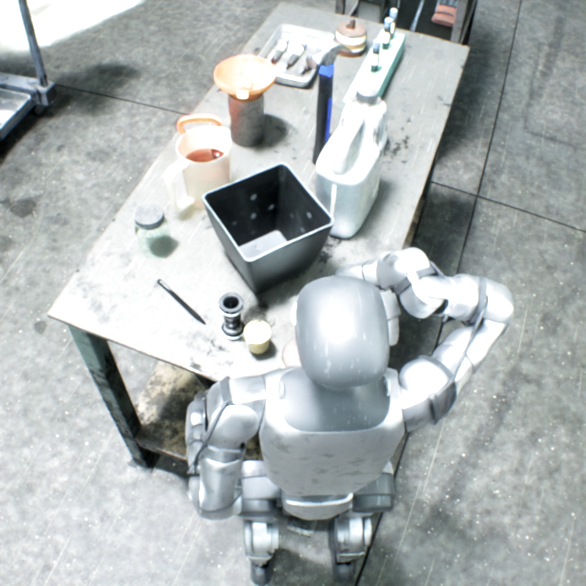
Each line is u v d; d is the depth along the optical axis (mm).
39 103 2846
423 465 1993
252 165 1530
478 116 2987
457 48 1849
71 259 2456
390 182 1504
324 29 1886
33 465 1971
